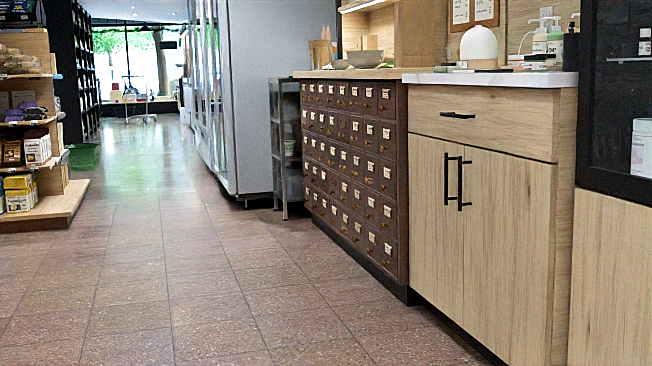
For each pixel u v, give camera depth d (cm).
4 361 214.8
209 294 276.5
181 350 220.8
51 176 458.4
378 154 263.3
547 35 199.8
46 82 447.6
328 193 343.7
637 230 133.7
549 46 199.1
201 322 245.5
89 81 1127.6
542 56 178.2
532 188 162.1
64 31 892.1
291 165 432.0
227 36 417.8
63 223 405.9
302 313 251.7
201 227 398.0
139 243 364.2
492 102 178.0
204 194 506.6
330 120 328.1
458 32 282.1
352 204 294.5
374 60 301.7
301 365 207.0
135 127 1192.4
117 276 304.9
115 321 248.6
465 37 225.6
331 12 433.2
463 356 209.5
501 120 174.1
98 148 688.6
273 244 353.8
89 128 1066.8
